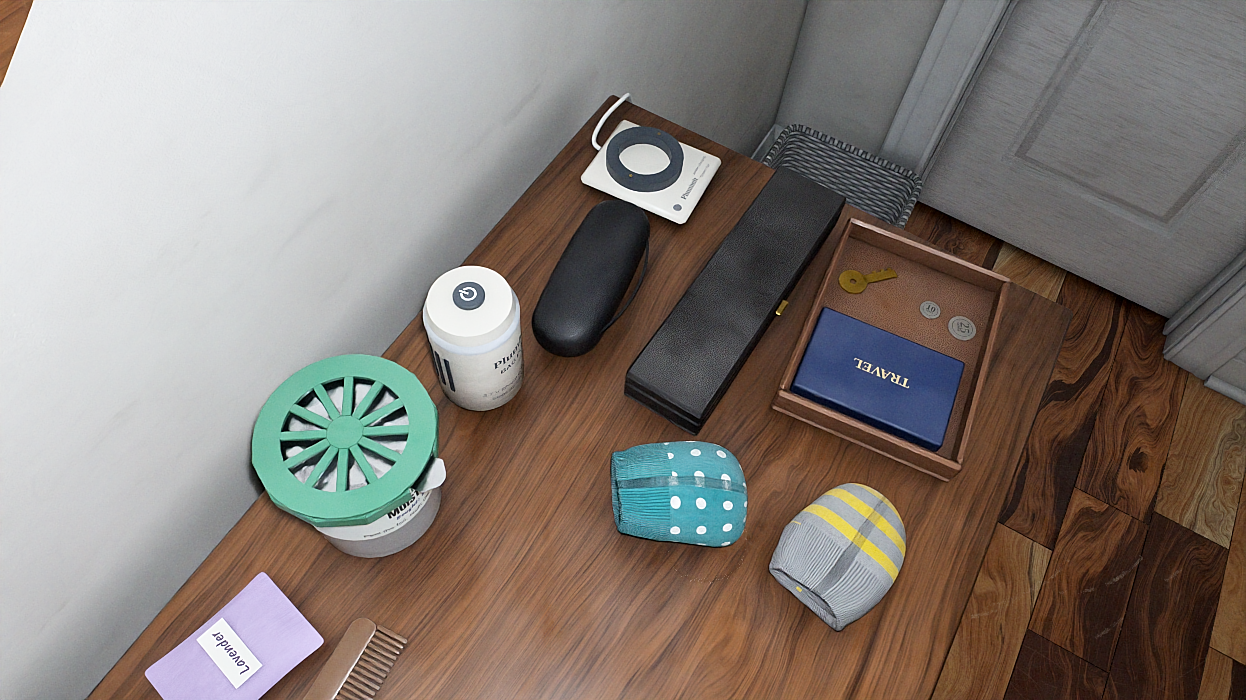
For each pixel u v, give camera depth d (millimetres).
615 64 932
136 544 583
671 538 596
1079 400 1716
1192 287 1731
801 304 745
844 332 710
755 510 646
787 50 1651
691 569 620
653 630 596
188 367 546
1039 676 1432
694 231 780
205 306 533
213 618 567
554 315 680
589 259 708
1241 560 1559
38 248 406
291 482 518
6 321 408
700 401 648
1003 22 1496
